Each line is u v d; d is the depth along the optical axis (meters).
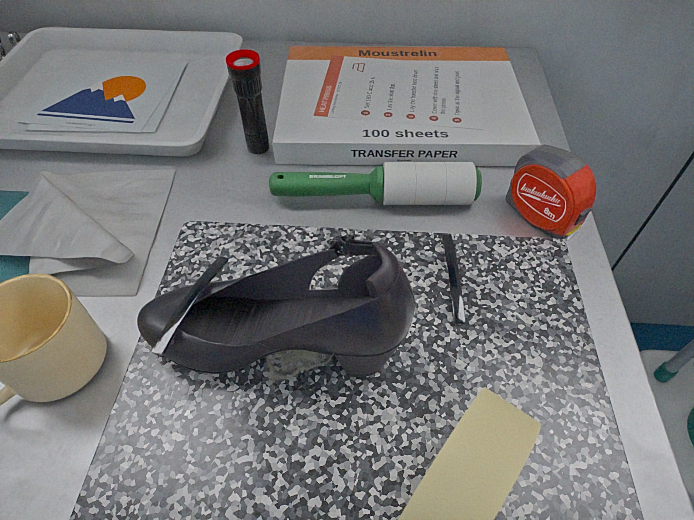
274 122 0.659
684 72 0.807
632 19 0.747
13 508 0.361
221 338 0.417
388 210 0.553
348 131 0.590
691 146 0.917
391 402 0.390
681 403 1.024
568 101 0.863
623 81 0.826
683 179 0.979
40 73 0.735
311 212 0.552
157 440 0.372
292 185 0.534
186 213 0.552
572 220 0.493
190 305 0.390
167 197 0.568
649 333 1.364
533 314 0.442
